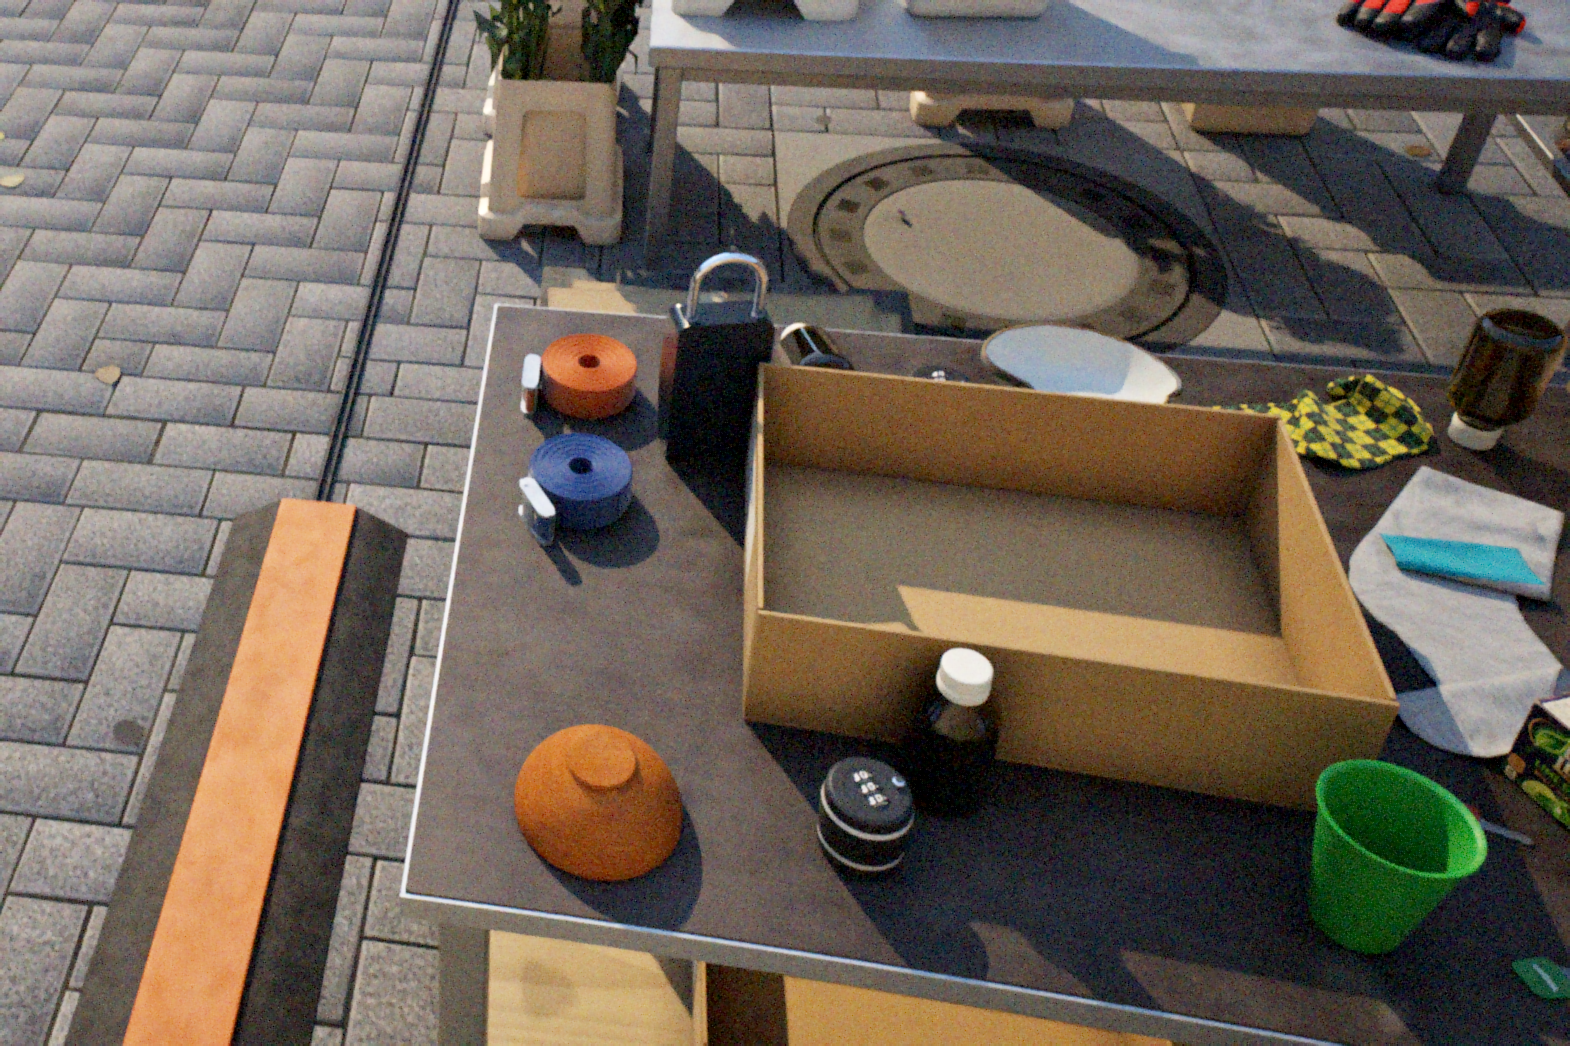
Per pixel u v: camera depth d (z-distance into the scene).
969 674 1.178
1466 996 1.131
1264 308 3.011
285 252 3.233
